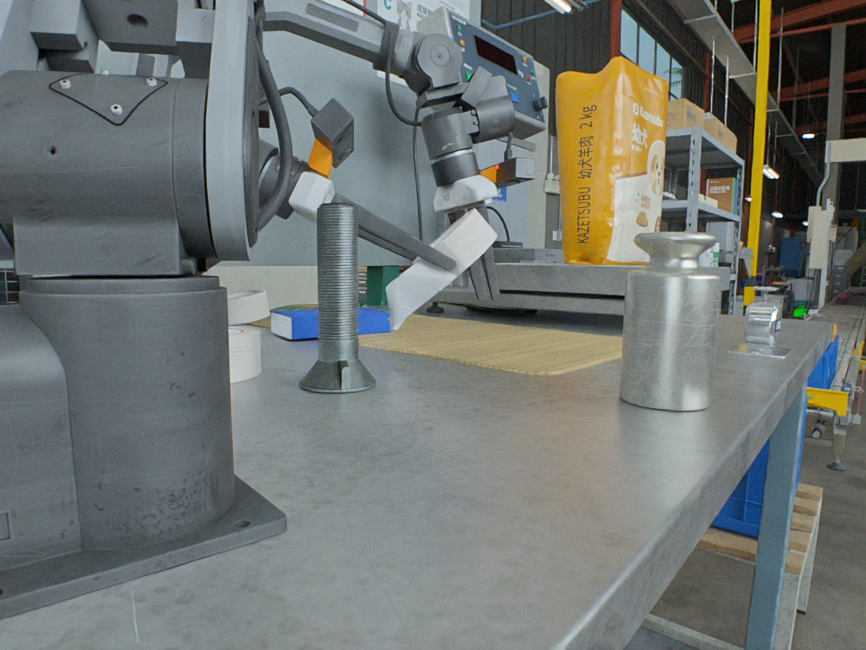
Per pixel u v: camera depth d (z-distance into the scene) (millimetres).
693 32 10200
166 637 135
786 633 1076
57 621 139
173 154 159
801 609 1461
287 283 3794
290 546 182
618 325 834
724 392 407
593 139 814
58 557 160
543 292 895
